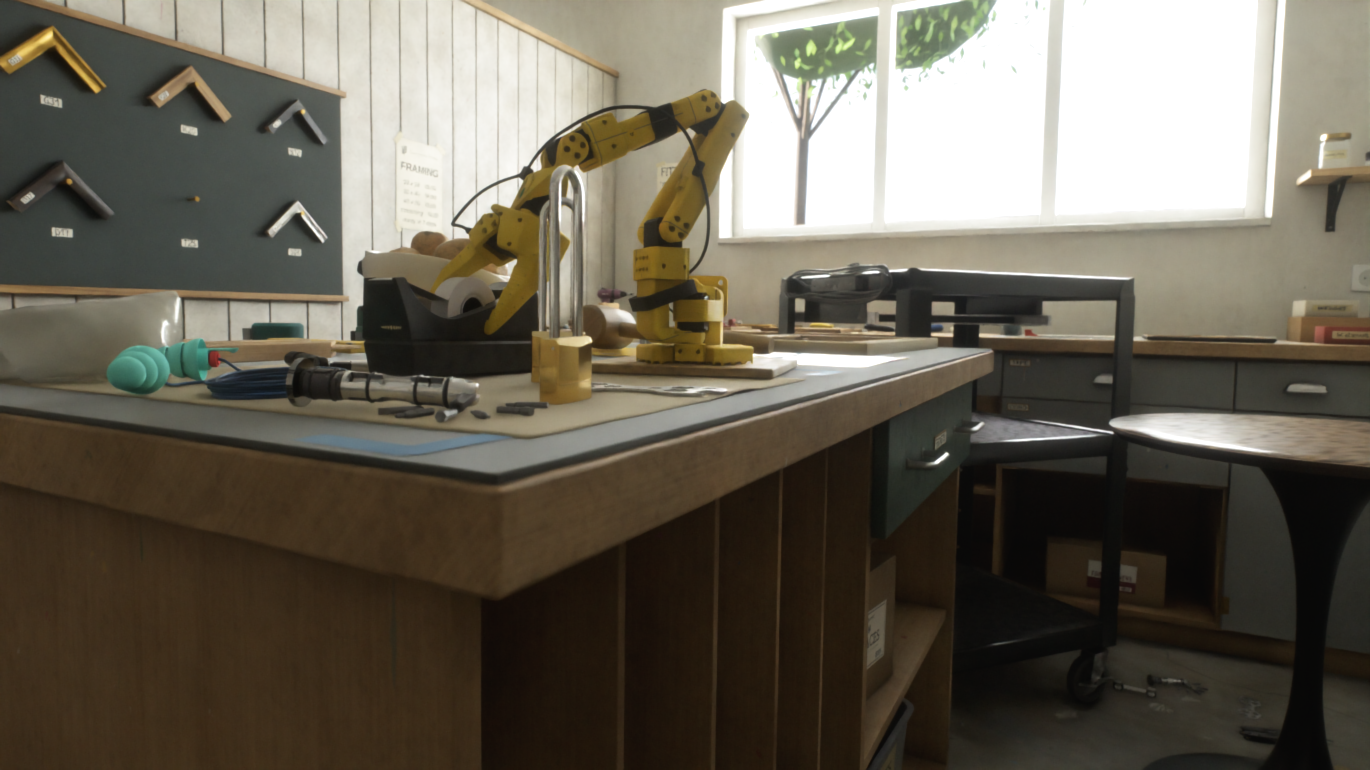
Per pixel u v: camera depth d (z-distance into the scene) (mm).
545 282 606
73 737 474
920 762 1537
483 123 2980
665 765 596
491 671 503
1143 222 2756
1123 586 2416
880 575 1166
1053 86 3016
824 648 941
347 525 304
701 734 580
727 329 2982
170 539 415
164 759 428
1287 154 2579
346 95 2418
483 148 2986
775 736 696
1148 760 1733
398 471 294
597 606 461
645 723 602
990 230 2992
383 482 293
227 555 392
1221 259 2677
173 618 417
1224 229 2669
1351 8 2484
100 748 460
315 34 2339
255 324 1221
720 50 3509
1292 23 2555
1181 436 1419
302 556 364
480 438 345
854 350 1148
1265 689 2076
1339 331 2130
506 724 499
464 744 331
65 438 402
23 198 1697
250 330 1217
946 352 1297
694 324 719
